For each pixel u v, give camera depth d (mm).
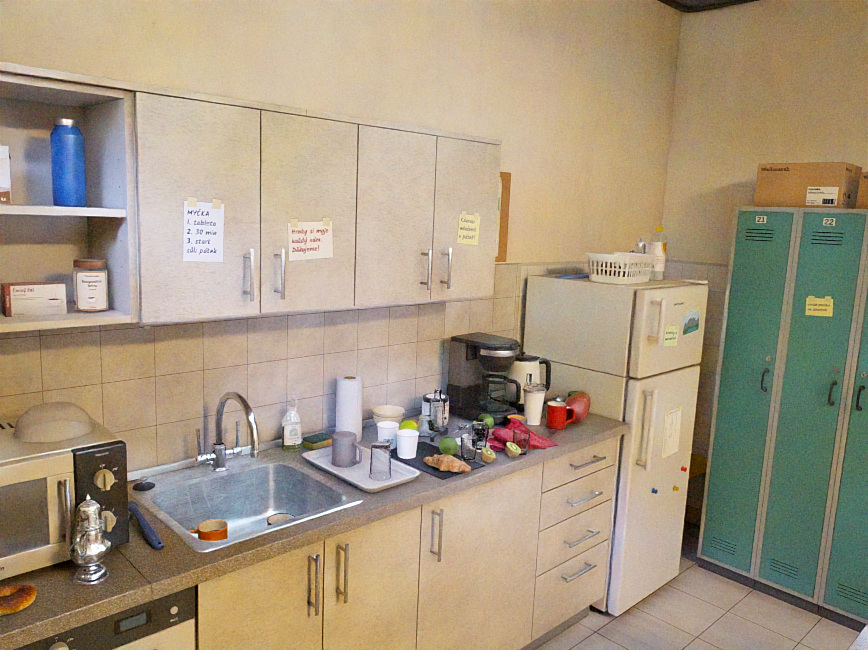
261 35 2137
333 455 2200
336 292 2054
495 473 2250
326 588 1877
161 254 1678
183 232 1708
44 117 1737
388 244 2165
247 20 2099
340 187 2010
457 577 2257
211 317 1833
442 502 2154
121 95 1582
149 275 1665
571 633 2892
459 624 2300
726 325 3280
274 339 2310
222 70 2068
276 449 2340
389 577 2039
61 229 1800
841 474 2972
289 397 2303
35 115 1723
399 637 2106
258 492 2181
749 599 3213
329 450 2316
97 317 1616
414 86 2584
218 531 1894
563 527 2656
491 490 2315
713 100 3725
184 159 1683
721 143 3712
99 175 1745
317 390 2462
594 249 3559
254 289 1865
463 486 2149
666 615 3054
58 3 1750
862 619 2955
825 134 3348
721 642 2873
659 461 3010
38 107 1725
